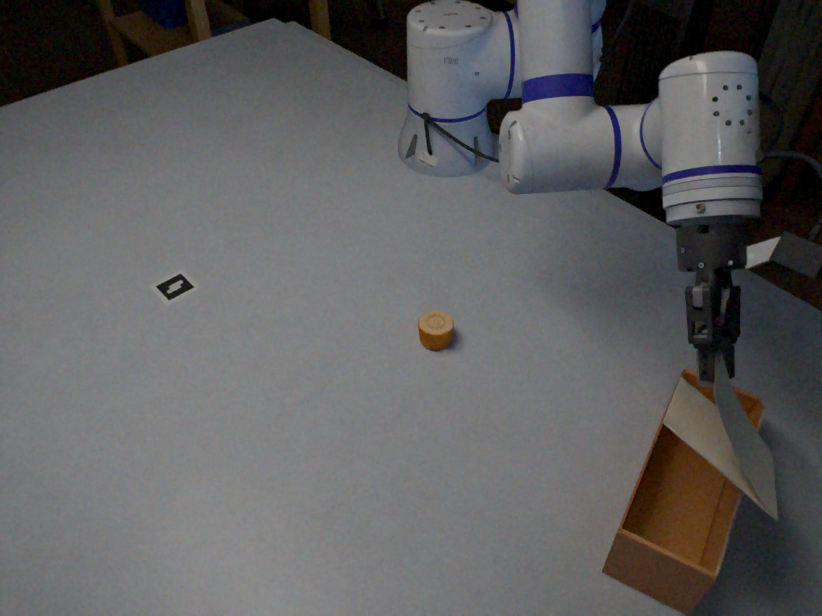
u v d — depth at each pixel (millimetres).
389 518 835
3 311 1092
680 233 719
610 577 781
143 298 1112
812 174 2657
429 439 917
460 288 1125
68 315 1085
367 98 1581
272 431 927
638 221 1250
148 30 3074
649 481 866
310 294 1117
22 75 3299
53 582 778
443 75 1220
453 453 901
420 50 1207
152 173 1369
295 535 820
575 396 966
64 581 778
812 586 769
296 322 1072
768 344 1034
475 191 1317
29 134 1483
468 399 964
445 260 1175
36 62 3399
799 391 969
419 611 755
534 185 805
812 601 757
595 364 1008
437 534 820
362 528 826
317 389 978
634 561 733
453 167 1336
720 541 731
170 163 1394
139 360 1017
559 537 816
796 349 1026
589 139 782
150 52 2909
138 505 848
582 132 782
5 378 993
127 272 1157
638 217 1263
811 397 962
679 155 698
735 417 676
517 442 912
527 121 785
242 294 1117
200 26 2343
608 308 1090
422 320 1016
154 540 815
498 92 1265
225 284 1135
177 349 1033
